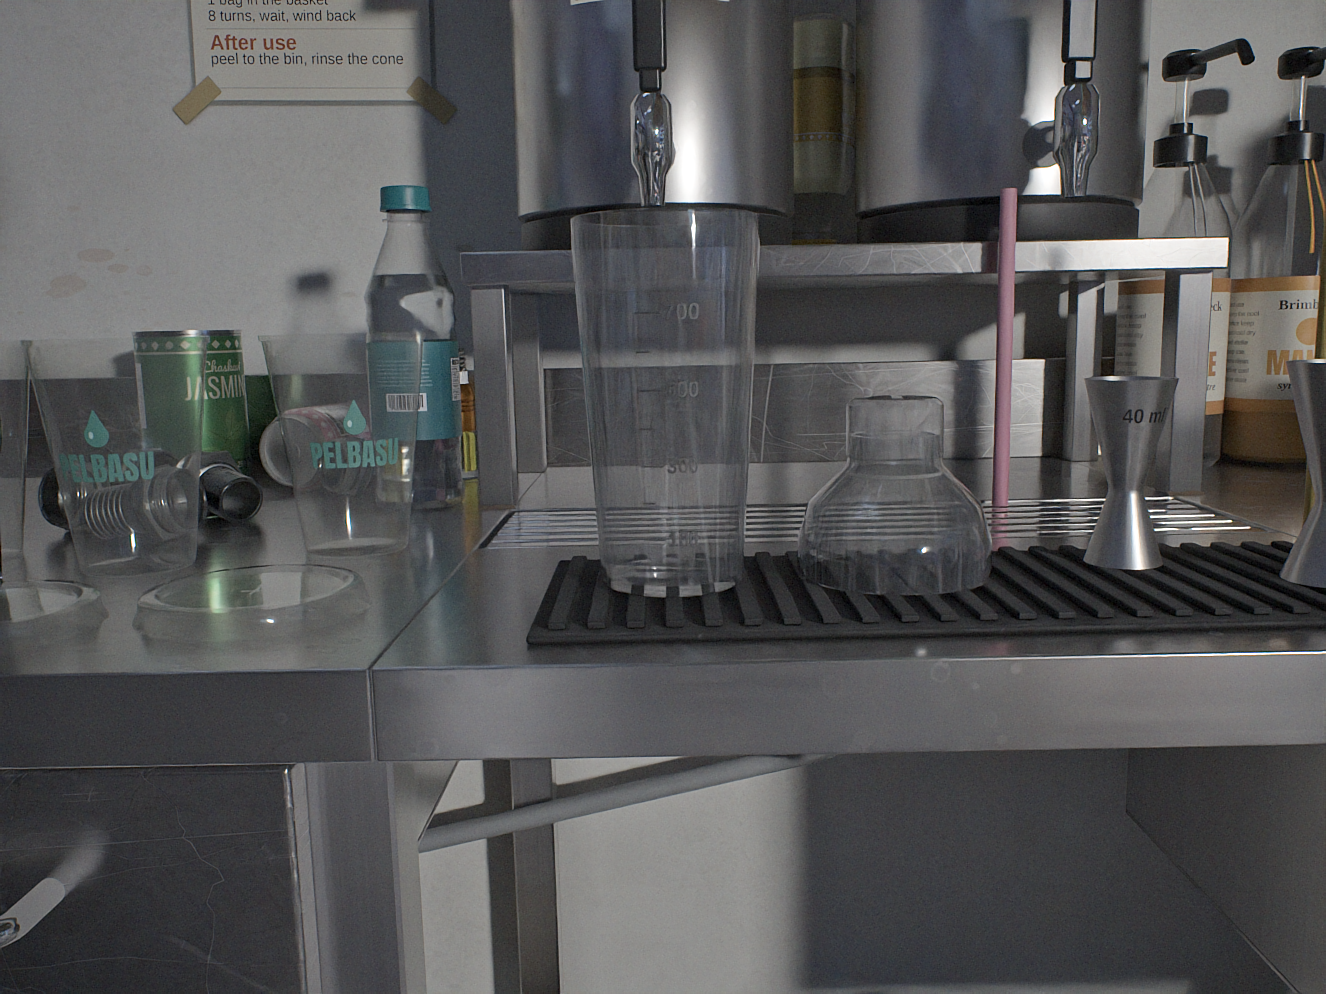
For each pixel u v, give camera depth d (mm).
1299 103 1003
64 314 1035
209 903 448
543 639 449
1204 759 848
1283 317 910
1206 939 1132
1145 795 957
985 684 425
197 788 440
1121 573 522
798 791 1107
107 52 998
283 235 1023
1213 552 564
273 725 428
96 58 999
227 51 996
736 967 1138
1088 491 820
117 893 447
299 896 449
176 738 429
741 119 764
